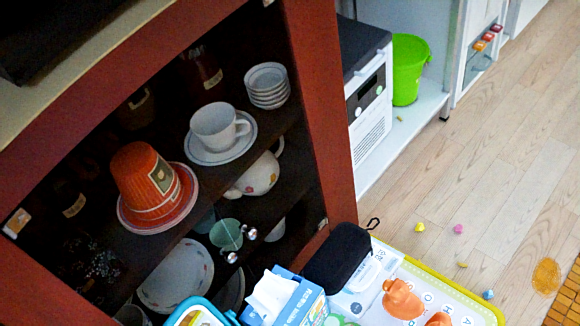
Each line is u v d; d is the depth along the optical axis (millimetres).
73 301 575
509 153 1473
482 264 1323
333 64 735
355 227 975
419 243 1367
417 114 1400
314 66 717
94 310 622
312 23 645
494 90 1594
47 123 396
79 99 414
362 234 965
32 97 387
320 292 895
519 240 1343
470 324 967
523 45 1690
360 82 1064
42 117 384
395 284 921
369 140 1278
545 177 1424
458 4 1127
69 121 424
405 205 1423
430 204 1417
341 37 1050
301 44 667
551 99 1559
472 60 1467
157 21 428
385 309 973
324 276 935
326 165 943
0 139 368
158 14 422
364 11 1421
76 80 393
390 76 1169
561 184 1410
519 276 1298
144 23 415
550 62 1641
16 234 455
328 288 935
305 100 768
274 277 903
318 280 936
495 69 1640
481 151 1484
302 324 884
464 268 1323
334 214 1106
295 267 1103
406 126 1383
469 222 1381
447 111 1508
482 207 1398
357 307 973
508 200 1401
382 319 989
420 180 1456
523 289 1282
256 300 865
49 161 439
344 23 1073
